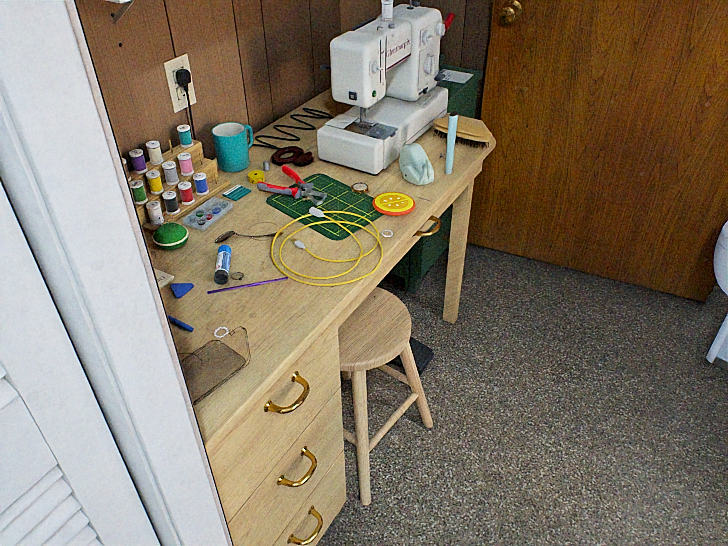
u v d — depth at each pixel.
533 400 1.847
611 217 2.139
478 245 2.474
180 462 0.695
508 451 1.706
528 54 1.941
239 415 0.910
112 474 0.667
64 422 0.583
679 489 1.609
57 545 0.636
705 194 1.954
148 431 0.633
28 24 0.391
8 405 0.524
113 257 0.513
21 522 0.588
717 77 1.751
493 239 2.407
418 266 2.152
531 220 2.284
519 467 1.665
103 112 0.476
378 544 1.500
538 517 1.551
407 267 2.181
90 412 0.608
